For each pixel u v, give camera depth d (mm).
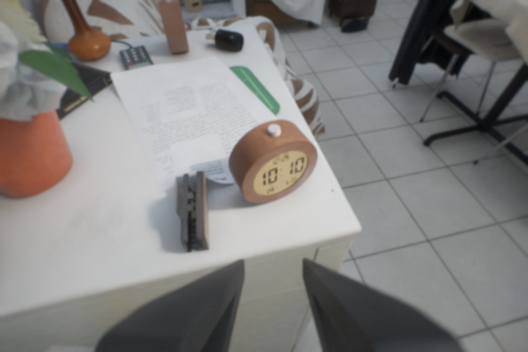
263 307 484
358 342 70
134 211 359
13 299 292
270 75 559
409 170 1521
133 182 390
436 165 1540
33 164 341
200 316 76
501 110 1542
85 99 510
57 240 335
